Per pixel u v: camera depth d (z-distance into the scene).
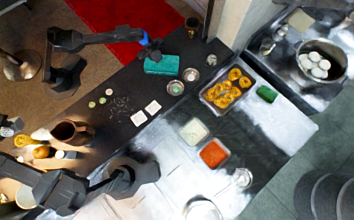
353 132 1.991
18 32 2.349
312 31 1.338
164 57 1.014
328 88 1.211
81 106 0.995
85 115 0.981
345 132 1.991
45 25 2.381
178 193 1.004
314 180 1.648
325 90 1.207
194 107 1.151
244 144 1.087
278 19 1.310
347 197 1.252
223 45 1.106
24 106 2.069
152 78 1.043
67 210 0.452
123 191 0.809
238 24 0.917
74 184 0.467
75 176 0.489
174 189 1.009
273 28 1.344
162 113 0.990
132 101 1.004
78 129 0.788
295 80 1.209
